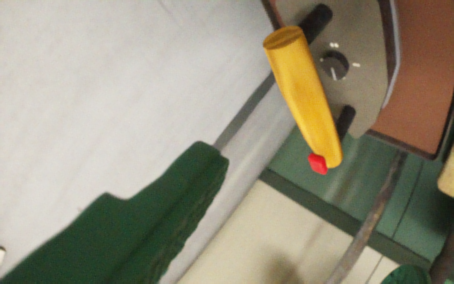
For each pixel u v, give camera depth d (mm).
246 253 514
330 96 263
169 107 392
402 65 198
